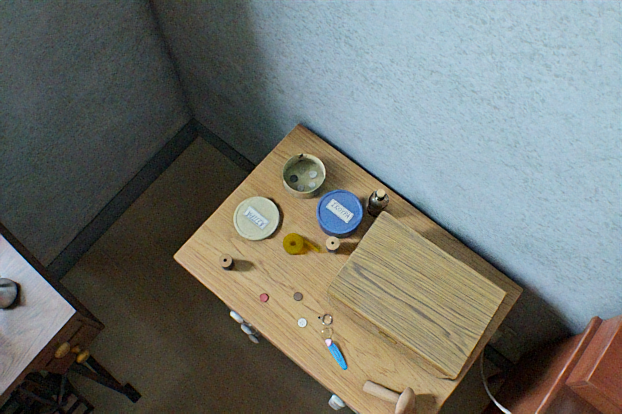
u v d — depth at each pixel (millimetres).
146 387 1628
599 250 851
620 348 880
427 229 1161
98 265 1749
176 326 1692
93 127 1419
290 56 1045
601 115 635
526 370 1252
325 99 1089
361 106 1015
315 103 1132
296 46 999
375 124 1033
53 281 1119
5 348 918
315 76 1042
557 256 955
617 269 856
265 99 1291
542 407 935
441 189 1058
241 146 1707
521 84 689
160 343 1673
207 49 1285
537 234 945
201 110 1694
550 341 1267
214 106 1580
